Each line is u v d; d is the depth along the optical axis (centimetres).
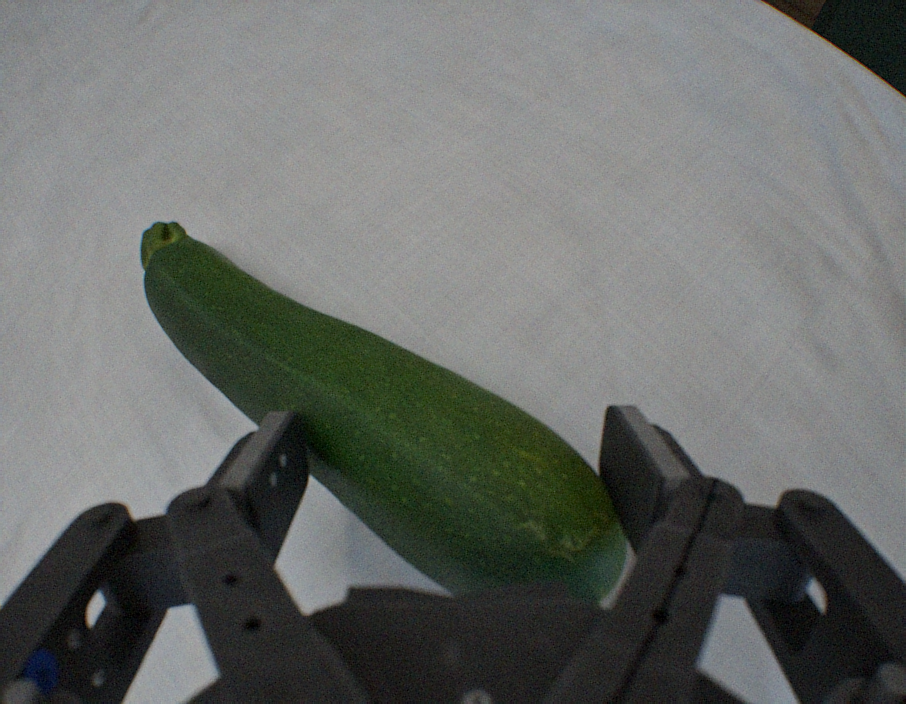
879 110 21.3
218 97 23.0
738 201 19.4
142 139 22.5
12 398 18.5
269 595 5.9
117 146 22.5
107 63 25.4
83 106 24.2
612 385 17.3
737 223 19.1
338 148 21.1
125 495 17.0
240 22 25.2
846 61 22.6
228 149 21.6
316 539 16.3
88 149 22.8
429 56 22.8
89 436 17.7
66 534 7.5
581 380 17.4
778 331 17.6
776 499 15.8
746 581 8.4
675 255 18.7
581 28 23.2
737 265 18.5
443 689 5.4
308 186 20.5
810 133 20.7
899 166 20.1
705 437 16.6
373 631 6.2
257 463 10.0
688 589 5.8
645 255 18.7
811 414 16.6
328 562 16.0
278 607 5.7
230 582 6.3
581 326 18.0
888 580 6.1
